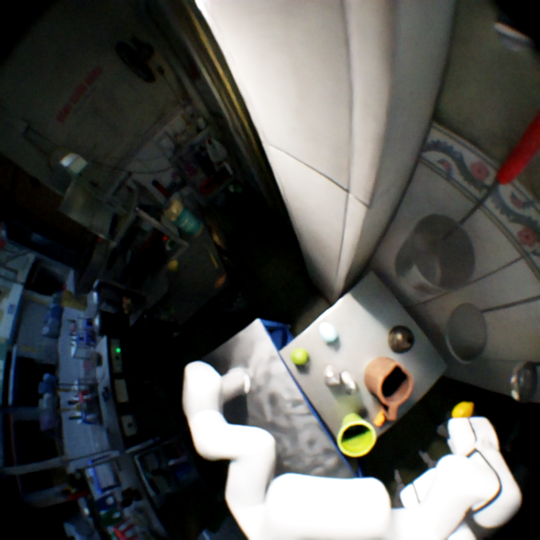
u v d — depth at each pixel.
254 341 0.682
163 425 1.064
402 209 0.315
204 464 1.040
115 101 0.770
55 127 0.504
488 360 0.193
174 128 1.314
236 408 0.593
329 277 0.716
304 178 0.322
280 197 1.294
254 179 1.856
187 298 0.963
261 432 0.217
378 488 0.093
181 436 1.090
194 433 0.234
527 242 0.072
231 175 1.880
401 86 0.075
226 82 0.559
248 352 0.672
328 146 0.193
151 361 1.444
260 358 0.647
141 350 1.408
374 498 0.082
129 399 1.049
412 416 0.737
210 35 0.332
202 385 0.314
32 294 4.176
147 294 1.123
